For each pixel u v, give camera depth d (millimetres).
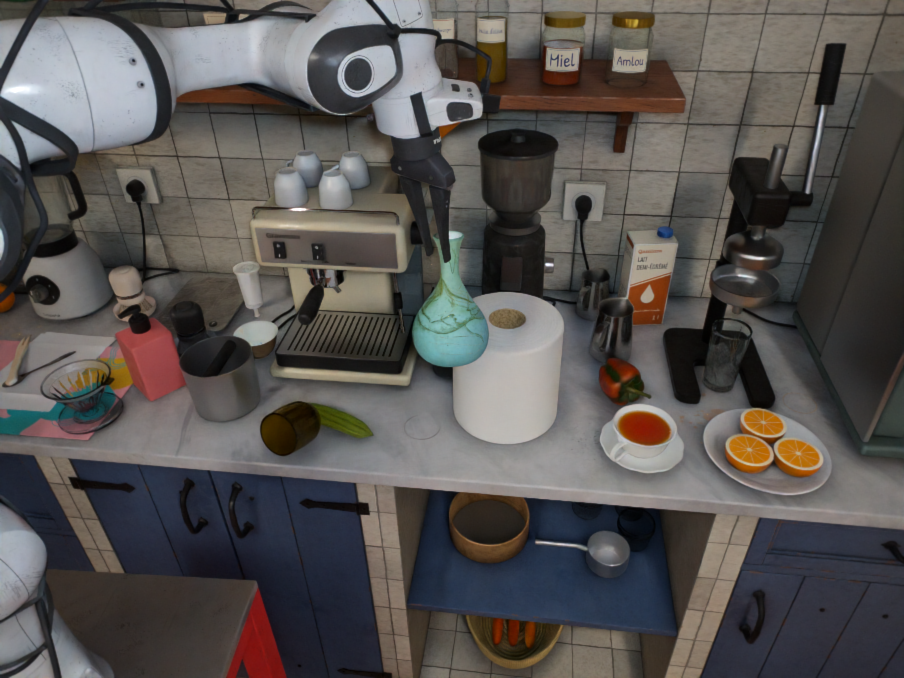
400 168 883
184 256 1679
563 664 1682
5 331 1498
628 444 1113
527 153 1203
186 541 1361
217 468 1179
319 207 1217
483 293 1424
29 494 1349
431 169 844
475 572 1456
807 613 1247
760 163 1154
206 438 1211
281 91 778
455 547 1509
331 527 1276
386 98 773
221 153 1506
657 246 1362
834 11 1199
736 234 1150
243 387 1224
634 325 1475
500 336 1107
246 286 1465
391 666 1545
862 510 1055
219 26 718
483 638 1729
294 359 1301
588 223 1493
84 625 940
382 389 1314
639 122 1352
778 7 1206
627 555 1449
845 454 1152
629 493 1091
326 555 1330
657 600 1394
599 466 1139
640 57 1098
